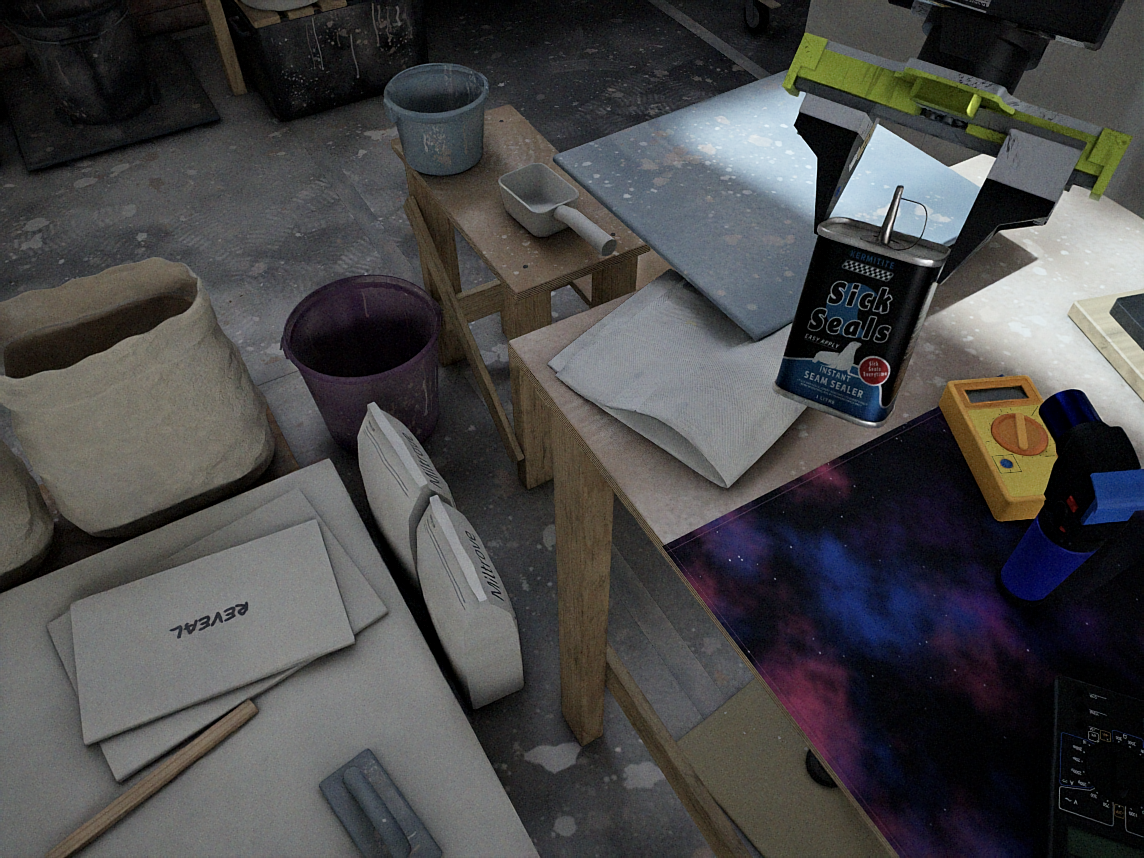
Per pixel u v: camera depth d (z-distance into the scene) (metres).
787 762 1.357
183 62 2.703
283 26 2.348
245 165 2.398
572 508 0.950
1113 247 0.917
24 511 1.475
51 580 1.452
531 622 1.521
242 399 1.541
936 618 0.647
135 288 1.495
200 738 1.271
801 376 0.571
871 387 0.550
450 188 1.469
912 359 0.816
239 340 1.966
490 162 1.516
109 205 2.286
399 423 1.469
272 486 1.571
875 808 0.562
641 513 0.709
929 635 0.638
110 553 1.484
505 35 2.854
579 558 0.999
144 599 1.400
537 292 1.324
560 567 1.084
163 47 2.763
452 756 1.264
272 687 1.332
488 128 1.584
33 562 1.528
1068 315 0.852
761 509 0.709
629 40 2.828
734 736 1.383
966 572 0.671
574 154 0.962
